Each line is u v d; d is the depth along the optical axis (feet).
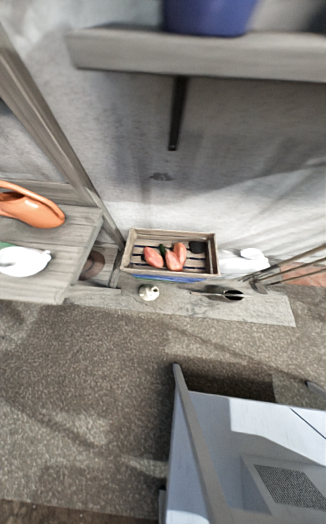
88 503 2.283
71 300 3.800
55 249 1.544
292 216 1.911
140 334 3.450
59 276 1.397
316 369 3.196
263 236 2.568
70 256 1.507
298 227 2.164
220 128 1.001
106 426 2.698
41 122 0.935
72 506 2.267
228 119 0.946
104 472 2.436
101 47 0.418
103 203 1.989
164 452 2.559
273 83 0.771
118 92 0.867
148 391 2.952
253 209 1.847
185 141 1.108
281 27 0.613
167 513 1.844
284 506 1.597
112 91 0.865
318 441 2.180
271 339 3.462
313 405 2.906
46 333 3.416
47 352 3.235
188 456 2.079
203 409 2.322
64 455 2.516
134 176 1.501
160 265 2.240
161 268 2.549
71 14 0.631
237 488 1.951
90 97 0.903
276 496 1.673
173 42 0.398
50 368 3.097
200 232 2.391
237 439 2.171
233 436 2.185
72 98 0.917
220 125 0.984
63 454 2.521
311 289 4.098
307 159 1.152
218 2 0.356
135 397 2.903
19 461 2.473
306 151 1.093
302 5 0.564
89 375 3.055
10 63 0.714
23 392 2.901
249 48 0.395
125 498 2.314
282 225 2.152
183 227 2.536
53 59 0.764
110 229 2.558
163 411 2.814
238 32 0.415
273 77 0.442
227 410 2.323
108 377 3.046
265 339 3.459
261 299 3.927
